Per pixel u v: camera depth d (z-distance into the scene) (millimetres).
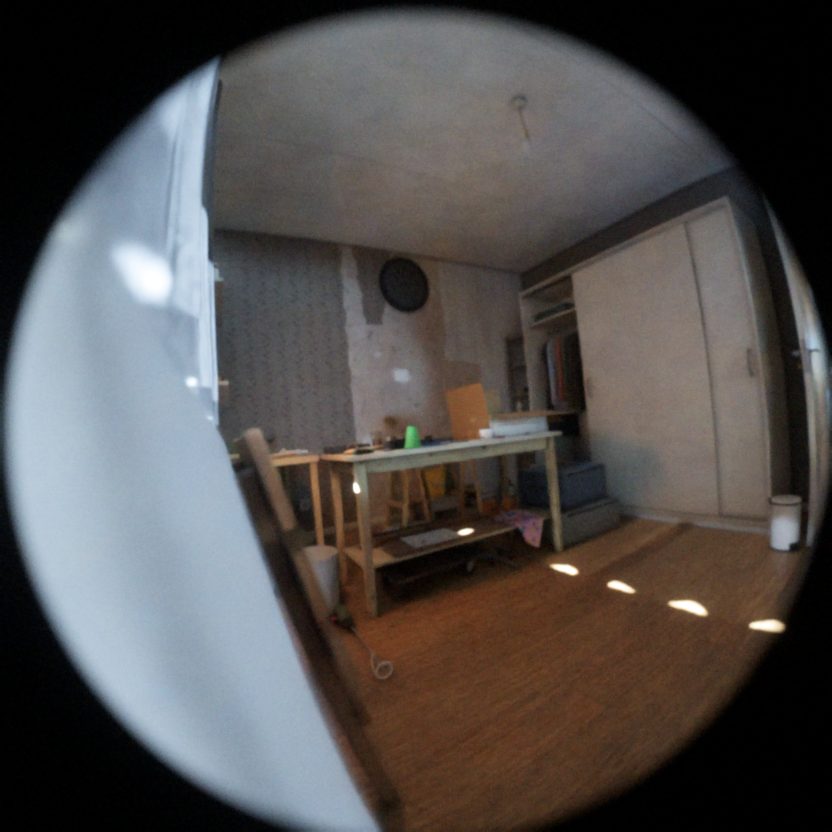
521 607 1583
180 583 63
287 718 93
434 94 1773
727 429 2130
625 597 1533
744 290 1952
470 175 2507
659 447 2525
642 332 2568
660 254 2376
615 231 3261
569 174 2528
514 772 754
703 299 2185
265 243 2987
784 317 2144
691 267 2202
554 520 2224
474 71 1628
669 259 2325
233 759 64
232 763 64
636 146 2191
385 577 1967
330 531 3129
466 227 3237
